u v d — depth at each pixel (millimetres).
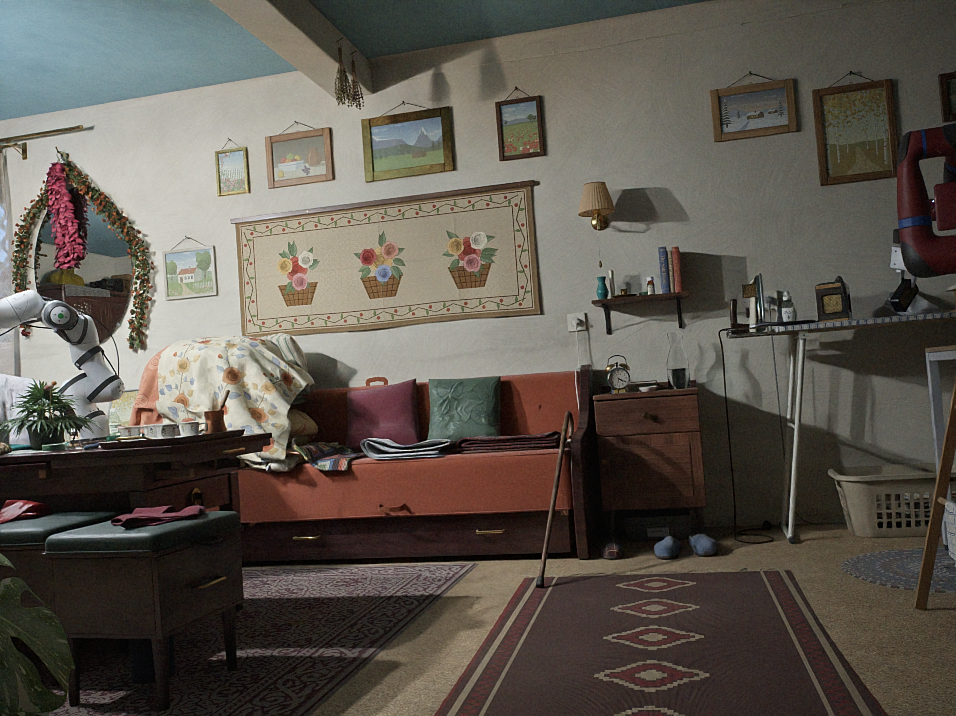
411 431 3982
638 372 4020
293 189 4440
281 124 4462
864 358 3796
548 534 3098
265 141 4463
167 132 4615
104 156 4701
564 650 2245
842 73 3839
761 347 3896
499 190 4177
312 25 3659
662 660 2108
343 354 4360
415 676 2138
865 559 3027
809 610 2448
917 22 3772
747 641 2208
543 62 4151
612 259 4058
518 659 2198
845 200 3826
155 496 2519
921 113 3761
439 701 1952
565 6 3888
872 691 1823
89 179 4720
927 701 1749
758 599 2603
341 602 2954
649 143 4028
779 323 3458
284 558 3704
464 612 2723
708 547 3281
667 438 3592
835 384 3821
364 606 2873
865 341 3796
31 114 4753
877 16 3810
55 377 4747
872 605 2467
